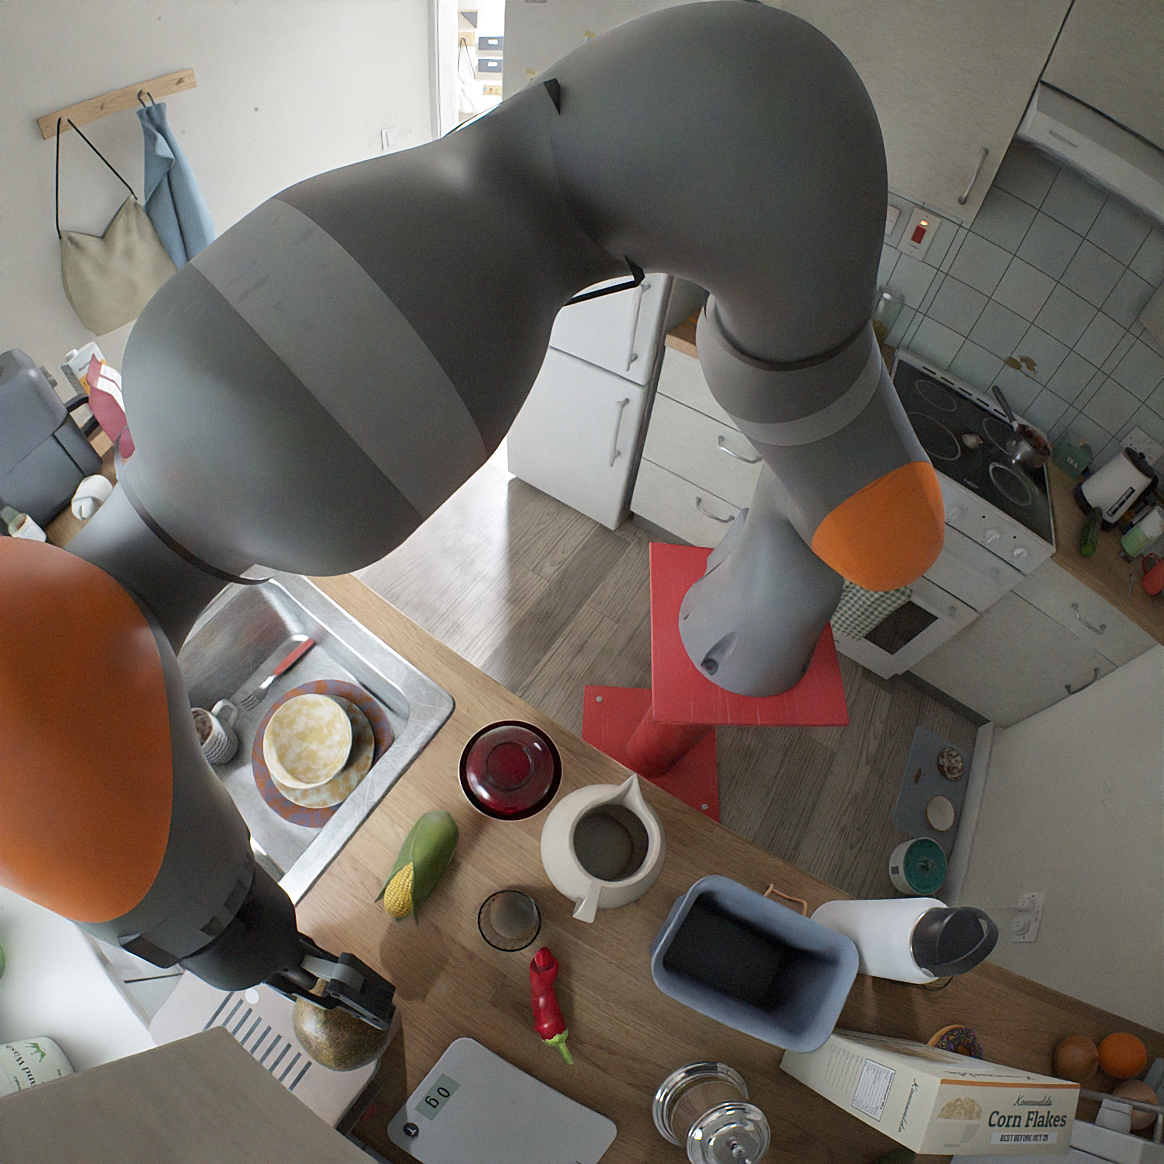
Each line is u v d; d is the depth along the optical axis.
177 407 0.107
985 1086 0.225
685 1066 0.423
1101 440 1.168
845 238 0.177
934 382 1.366
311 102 1.199
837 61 0.129
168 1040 0.256
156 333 0.104
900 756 1.595
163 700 0.157
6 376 0.559
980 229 1.033
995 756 1.486
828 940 0.423
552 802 0.608
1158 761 0.775
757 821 1.444
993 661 1.367
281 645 0.848
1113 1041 0.364
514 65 0.873
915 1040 0.439
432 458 0.154
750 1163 0.264
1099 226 0.811
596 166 0.177
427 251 0.124
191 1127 0.052
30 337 0.862
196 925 0.151
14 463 0.609
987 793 1.414
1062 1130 0.187
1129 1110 0.213
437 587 1.802
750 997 0.480
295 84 1.106
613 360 1.405
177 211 1.015
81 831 0.108
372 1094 0.294
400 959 0.475
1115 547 1.051
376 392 0.128
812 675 0.785
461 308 0.133
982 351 1.266
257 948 0.186
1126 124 0.492
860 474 0.375
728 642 0.721
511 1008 0.459
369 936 0.484
